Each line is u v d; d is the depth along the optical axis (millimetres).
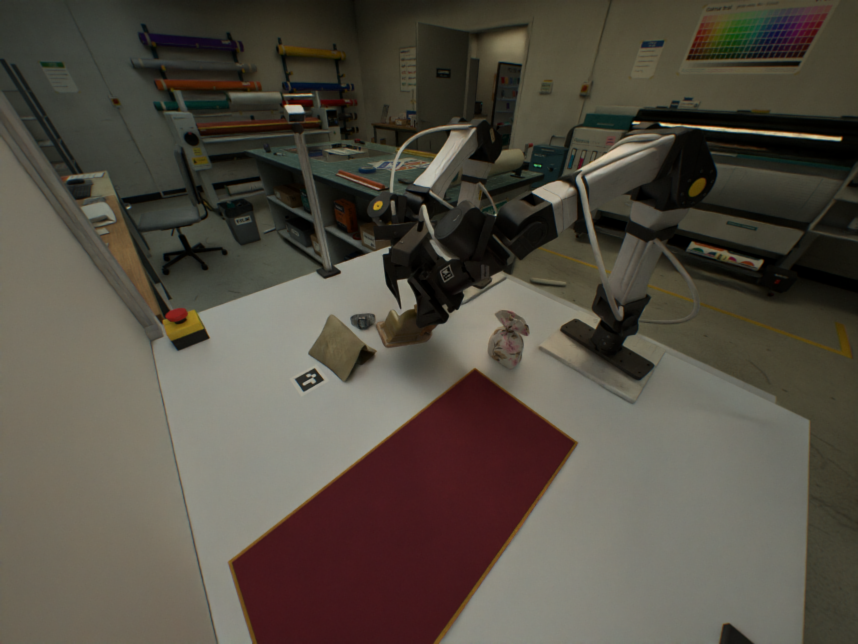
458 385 607
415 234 480
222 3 3987
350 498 435
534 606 346
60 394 286
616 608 345
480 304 846
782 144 2270
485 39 7090
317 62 5089
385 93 5442
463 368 649
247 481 455
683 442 514
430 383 615
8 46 3020
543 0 3224
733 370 1769
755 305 2333
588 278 2644
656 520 418
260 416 547
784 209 2221
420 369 646
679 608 344
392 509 424
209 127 3335
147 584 264
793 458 491
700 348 1923
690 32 2579
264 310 811
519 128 3999
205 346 695
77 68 3395
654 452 499
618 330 604
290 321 774
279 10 4434
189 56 3994
